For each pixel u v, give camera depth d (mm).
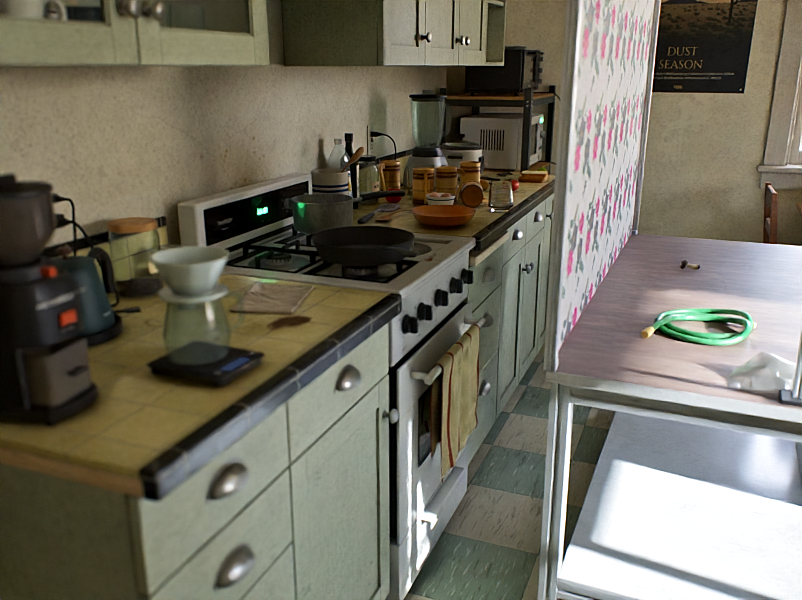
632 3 2210
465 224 2435
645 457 2341
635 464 2300
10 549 1103
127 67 1727
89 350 1360
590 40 1668
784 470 2267
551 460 1716
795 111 3656
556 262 1575
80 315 1110
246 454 1208
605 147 2065
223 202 1962
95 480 992
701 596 1732
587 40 1636
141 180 1809
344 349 1432
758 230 3844
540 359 3751
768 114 3685
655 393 1566
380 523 1819
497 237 2534
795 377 1478
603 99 1934
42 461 1022
